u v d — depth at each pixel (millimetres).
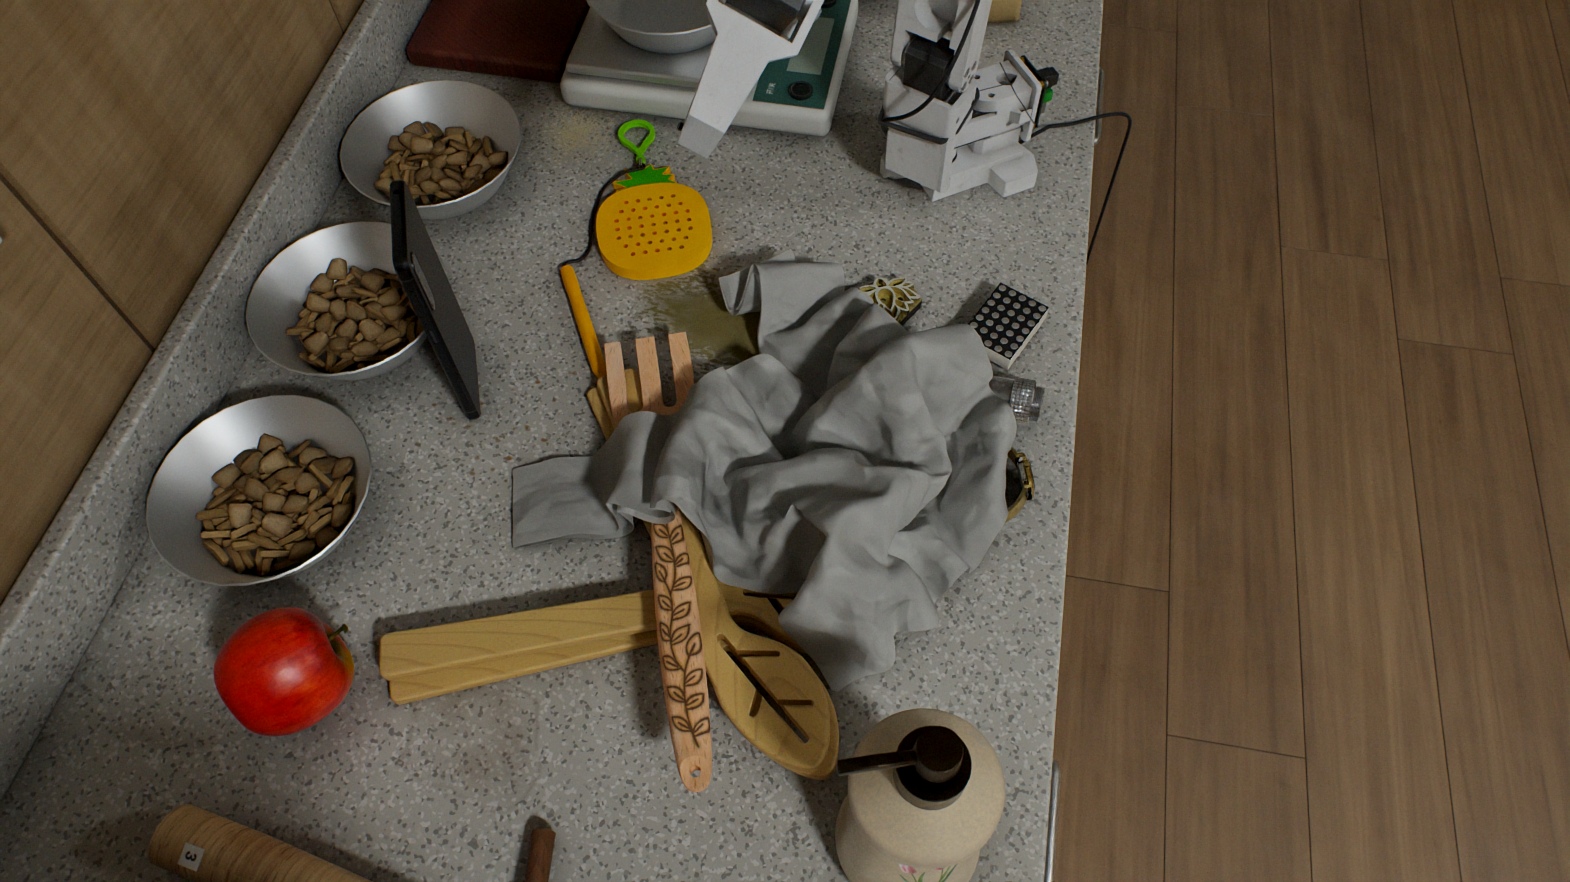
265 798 593
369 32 831
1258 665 1512
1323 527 1620
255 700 561
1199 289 1850
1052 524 676
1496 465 1672
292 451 690
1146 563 1592
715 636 603
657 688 624
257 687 560
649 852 578
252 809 590
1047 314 758
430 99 837
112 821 588
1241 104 2078
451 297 692
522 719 615
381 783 597
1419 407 1727
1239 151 2015
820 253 787
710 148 481
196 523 669
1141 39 2174
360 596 653
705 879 571
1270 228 1919
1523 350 1782
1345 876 1371
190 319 685
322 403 683
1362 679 1501
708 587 621
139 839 583
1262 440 1698
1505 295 1840
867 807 466
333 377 705
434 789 595
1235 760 1445
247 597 653
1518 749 1451
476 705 619
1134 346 1791
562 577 659
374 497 688
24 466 594
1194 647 1526
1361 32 2181
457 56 873
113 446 637
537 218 806
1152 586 1574
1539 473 1665
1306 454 1684
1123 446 1693
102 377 640
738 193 818
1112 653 1522
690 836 582
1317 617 1548
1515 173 1982
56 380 606
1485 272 1866
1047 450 703
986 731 610
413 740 609
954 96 719
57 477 618
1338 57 2144
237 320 726
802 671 588
